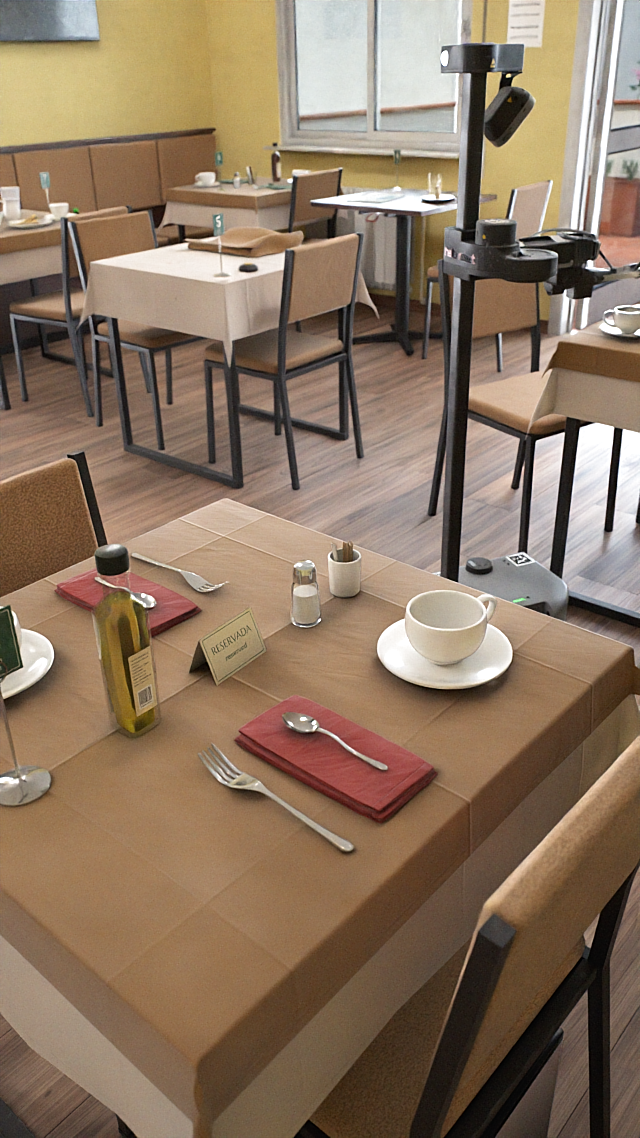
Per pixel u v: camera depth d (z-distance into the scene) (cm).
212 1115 70.7
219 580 131.2
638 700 229.1
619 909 108.1
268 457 375.9
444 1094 76.9
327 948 77.6
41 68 529.1
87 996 77.2
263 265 334.7
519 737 99.4
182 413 425.8
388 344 519.8
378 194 498.0
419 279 572.9
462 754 97.2
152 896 81.6
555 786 108.5
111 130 574.6
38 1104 143.5
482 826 94.5
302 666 112.1
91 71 552.8
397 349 510.4
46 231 419.0
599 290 538.3
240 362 339.7
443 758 96.7
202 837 87.7
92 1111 142.4
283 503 336.4
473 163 194.9
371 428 402.4
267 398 441.7
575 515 321.6
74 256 395.9
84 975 76.3
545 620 119.8
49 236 420.7
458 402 219.6
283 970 74.7
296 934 77.7
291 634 118.4
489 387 299.5
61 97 543.4
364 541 308.4
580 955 112.7
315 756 95.7
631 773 80.0
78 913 80.2
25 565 143.3
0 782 94.3
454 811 89.9
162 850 86.4
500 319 299.3
